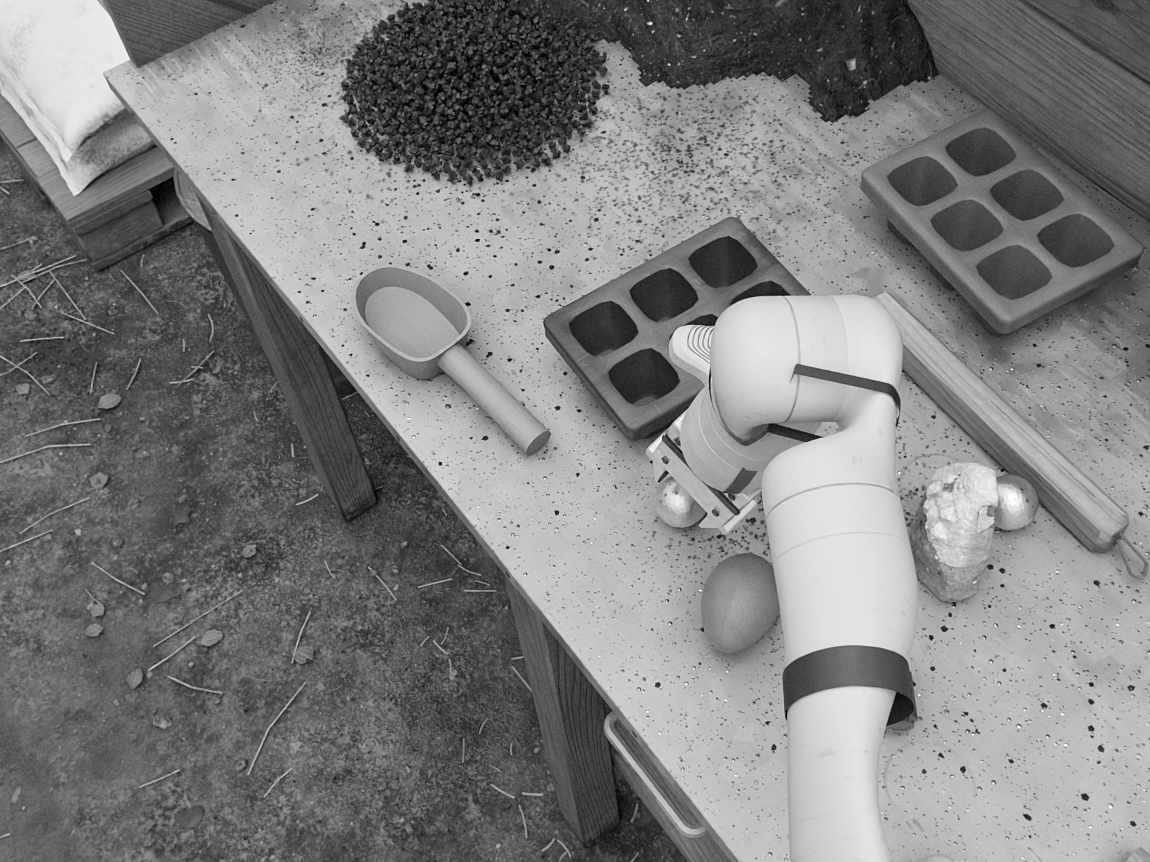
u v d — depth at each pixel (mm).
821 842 627
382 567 2115
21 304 2449
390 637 2049
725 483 906
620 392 1182
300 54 1478
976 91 1370
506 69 1400
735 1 1393
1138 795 995
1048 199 1243
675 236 1308
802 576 688
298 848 1889
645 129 1388
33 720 2018
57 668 2060
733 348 741
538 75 1394
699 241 1221
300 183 1375
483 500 1159
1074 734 1020
